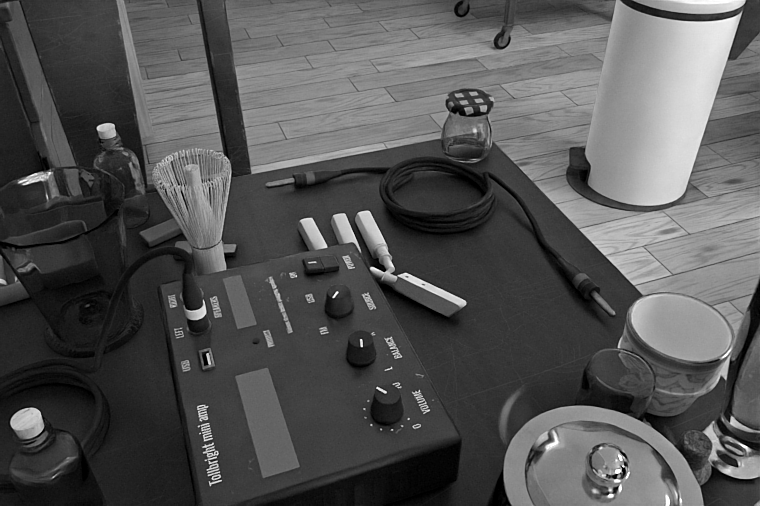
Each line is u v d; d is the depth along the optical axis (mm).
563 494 335
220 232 581
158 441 489
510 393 521
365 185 738
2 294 588
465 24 3141
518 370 539
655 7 1702
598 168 2038
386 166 767
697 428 496
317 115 2485
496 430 496
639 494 333
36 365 522
